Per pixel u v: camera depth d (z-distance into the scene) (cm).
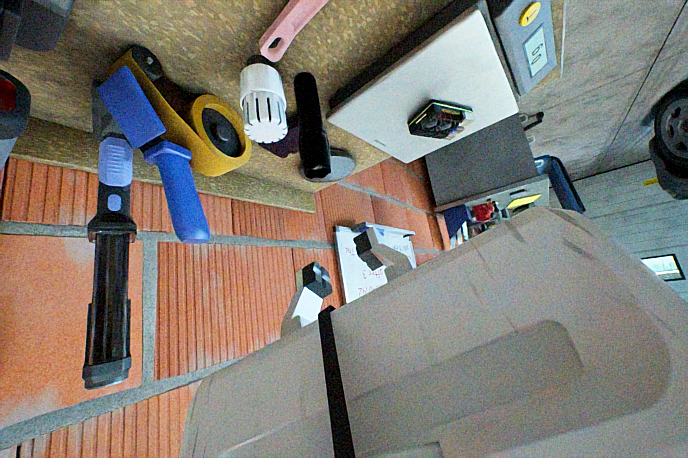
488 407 7.7
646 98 223.9
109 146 34.2
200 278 52.9
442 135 45.0
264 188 65.4
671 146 229.4
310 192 78.8
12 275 34.6
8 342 33.1
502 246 9.9
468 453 6.7
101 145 34.3
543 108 214.8
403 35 33.2
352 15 29.8
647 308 6.5
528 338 8.1
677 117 218.0
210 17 27.8
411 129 42.8
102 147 34.2
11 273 34.6
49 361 35.2
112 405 38.6
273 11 28.1
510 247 9.7
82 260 40.1
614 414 5.7
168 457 42.0
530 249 9.3
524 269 9.1
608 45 159.1
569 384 6.9
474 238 10.8
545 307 8.1
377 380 9.7
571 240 8.6
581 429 5.8
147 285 45.6
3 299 33.6
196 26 28.4
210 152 34.8
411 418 8.6
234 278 58.4
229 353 53.5
